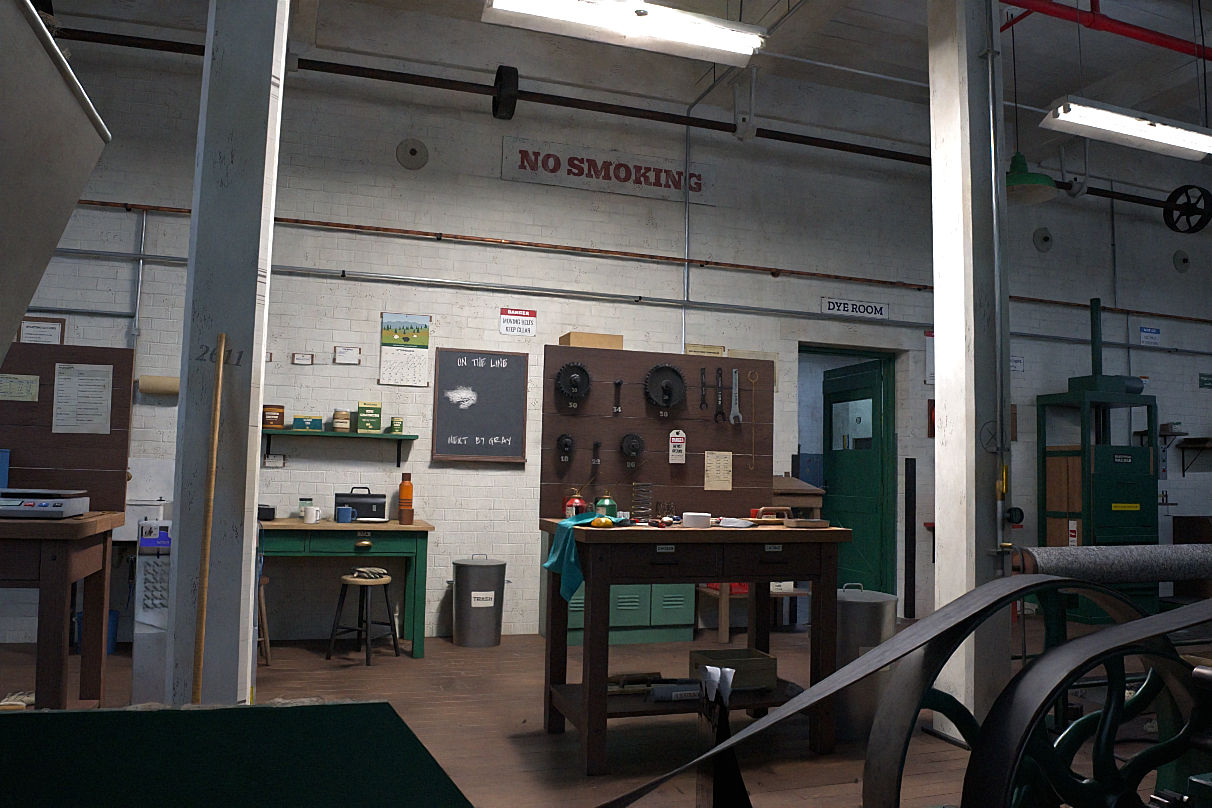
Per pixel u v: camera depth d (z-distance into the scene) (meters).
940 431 3.708
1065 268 7.398
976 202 3.626
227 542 2.667
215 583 2.648
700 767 2.675
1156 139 4.608
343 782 0.687
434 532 5.638
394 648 4.944
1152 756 1.575
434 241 5.761
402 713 3.798
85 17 5.188
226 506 2.673
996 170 3.605
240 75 2.766
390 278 5.594
